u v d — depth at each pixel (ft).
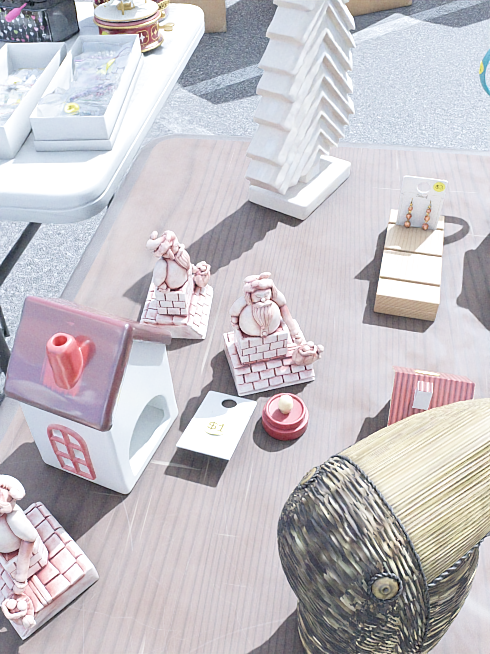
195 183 2.611
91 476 1.534
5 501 1.220
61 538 1.412
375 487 0.887
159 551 1.459
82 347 1.342
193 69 9.504
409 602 0.871
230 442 1.615
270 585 1.395
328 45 2.174
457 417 0.939
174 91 8.949
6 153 2.783
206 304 2.035
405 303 1.964
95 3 3.977
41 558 1.337
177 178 2.643
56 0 3.683
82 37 3.460
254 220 2.408
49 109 2.983
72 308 1.363
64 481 1.601
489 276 2.137
